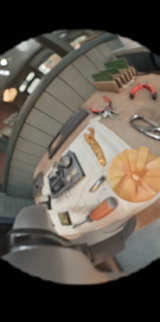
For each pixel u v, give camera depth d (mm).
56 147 370
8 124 1547
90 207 174
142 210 98
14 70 1151
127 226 53
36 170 531
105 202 125
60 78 259
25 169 551
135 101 169
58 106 360
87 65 235
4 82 1212
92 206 172
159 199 84
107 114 233
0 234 298
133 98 175
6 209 572
